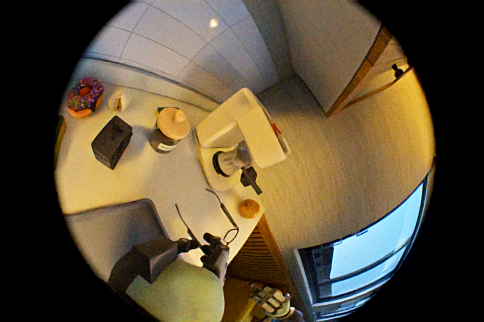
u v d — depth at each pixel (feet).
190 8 0.228
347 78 0.428
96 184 0.218
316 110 1.384
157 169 0.654
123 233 0.254
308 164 1.505
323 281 1.277
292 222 1.630
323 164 1.395
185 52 0.614
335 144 1.290
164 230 0.462
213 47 0.686
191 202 0.792
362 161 1.067
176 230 0.567
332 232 1.265
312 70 0.830
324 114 1.230
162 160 0.718
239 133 1.096
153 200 0.537
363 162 1.057
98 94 0.196
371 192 0.952
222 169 1.123
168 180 0.702
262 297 0.399
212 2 0.234
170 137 0.586
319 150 1.416
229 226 0.996
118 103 0.406
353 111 1.083
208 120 0.974
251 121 0.782
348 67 0.348
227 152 1.157
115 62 0.245
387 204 0.705
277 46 0.861
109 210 0.228
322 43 0.393
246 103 0.791
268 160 0.765
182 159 0.895
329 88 0.751
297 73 1.273
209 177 1.009
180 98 1.070
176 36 0.419
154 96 0.787
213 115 0.944
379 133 0.858
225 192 1.195
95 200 0.181
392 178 0.697
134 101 0.577
